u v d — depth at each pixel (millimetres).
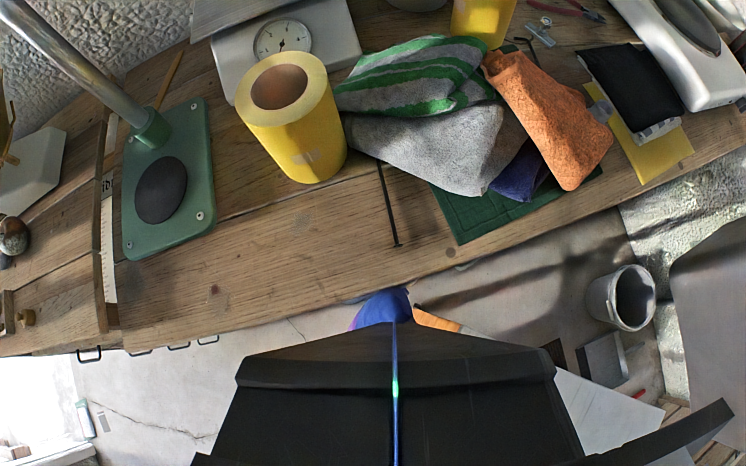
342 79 354
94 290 292
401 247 301
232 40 313
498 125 256
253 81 223
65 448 854
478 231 298
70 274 300
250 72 227
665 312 926
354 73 325
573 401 262
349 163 326
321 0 312
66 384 1097
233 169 335
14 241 282
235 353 1111
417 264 297
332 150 283
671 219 834
